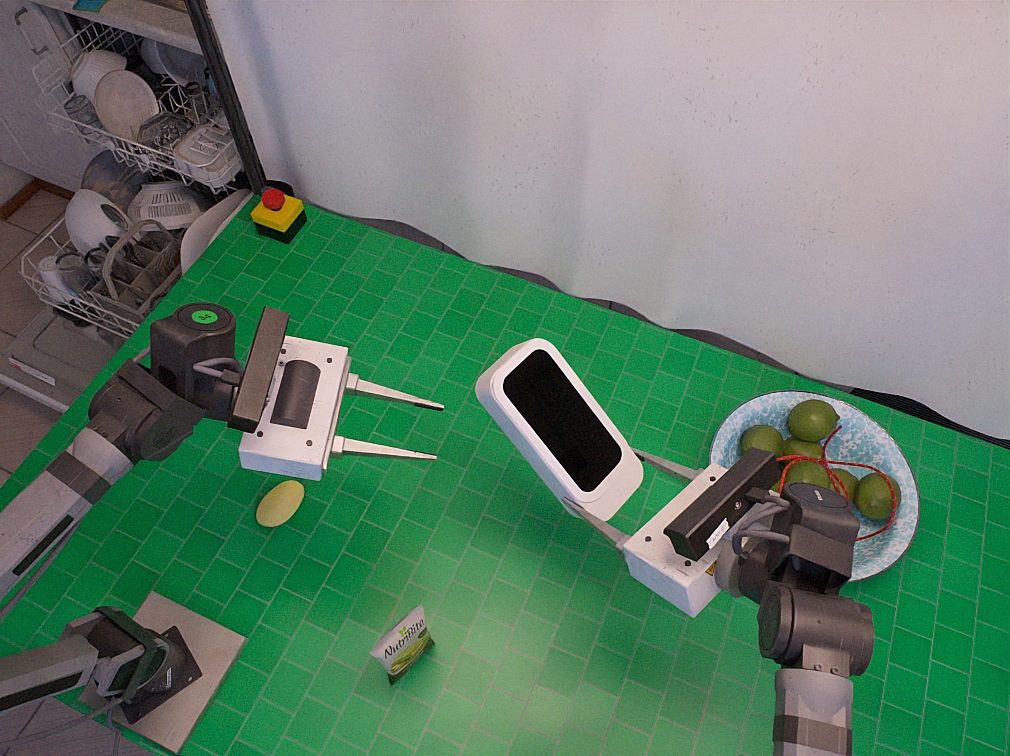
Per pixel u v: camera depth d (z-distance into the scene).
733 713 0.949
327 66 1.125
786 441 1.114
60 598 1.010
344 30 1.068
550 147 1.084
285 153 1.357
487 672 0.971
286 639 0.988
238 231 1.376
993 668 0.983
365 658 0.977
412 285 1.315
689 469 0.785
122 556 1.044
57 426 1.152
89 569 1.032
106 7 1.471
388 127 1.204
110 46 1.747
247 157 1.340
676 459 1.142
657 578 0.684
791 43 0.814
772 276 1.112
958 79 0.769
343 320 1.271
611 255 1.208
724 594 1.031
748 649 0.992
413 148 1.213
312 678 0.962
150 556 1.044
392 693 0.955
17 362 1.804
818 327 1.134
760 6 0.790
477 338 1.256
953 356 1.098
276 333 0.717
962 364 1.100
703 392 1.207
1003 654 0.993
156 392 0.673
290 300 1.292
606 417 0.812
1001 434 1.162
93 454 0.646
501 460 1.136
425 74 1.070
